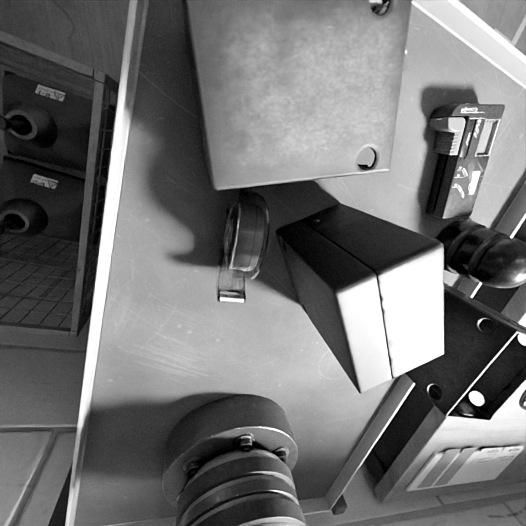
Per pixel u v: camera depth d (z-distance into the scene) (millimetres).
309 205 267
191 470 304
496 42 230
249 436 316
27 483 451
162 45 189
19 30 762
